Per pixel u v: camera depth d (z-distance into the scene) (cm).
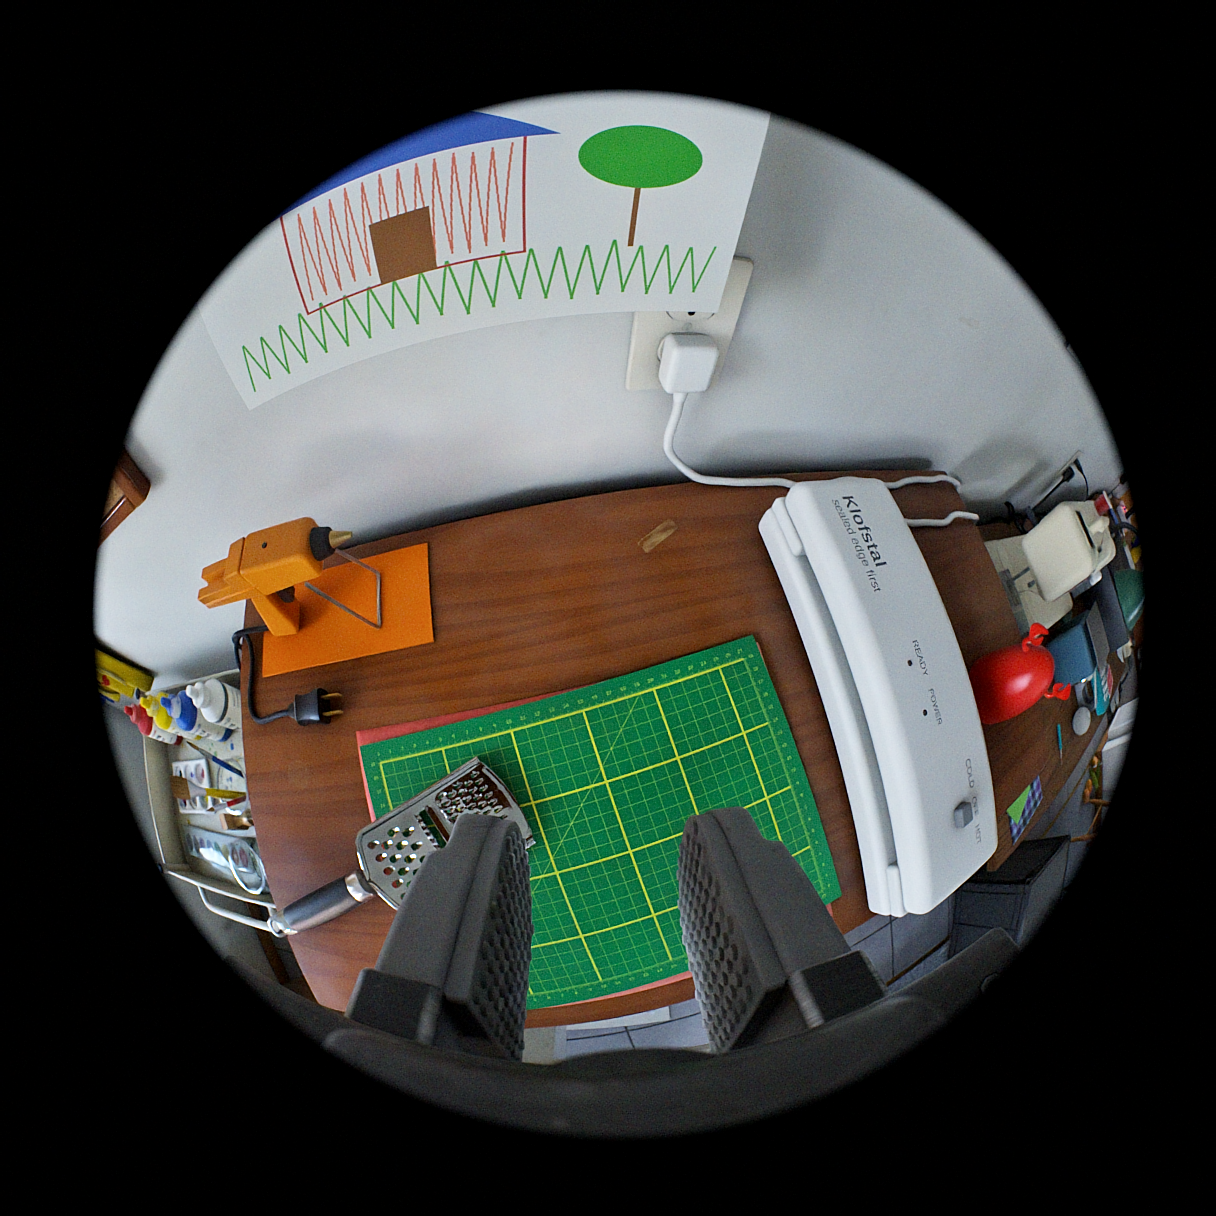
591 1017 20.4
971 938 77.5
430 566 32.0
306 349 11.4
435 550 32.5
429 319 12.9
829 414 34.2
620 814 26.4
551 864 24.7
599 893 24.2
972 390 30.8
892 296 20.6
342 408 21.8
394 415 24.3
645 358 25.2
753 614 32.6
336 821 24.1
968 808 20.0
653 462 36.9
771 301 22.0
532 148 6.8
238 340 8.8
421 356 20.8
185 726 32.6
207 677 38.7
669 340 23.1
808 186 12.5
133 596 23.6
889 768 23.2
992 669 28.4
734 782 27.6
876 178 10.1
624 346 24.4
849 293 20.9
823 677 29.0
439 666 29.2
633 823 26.2
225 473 20.8
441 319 13.1
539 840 25.3
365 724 27.1
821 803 27.5
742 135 6.5
